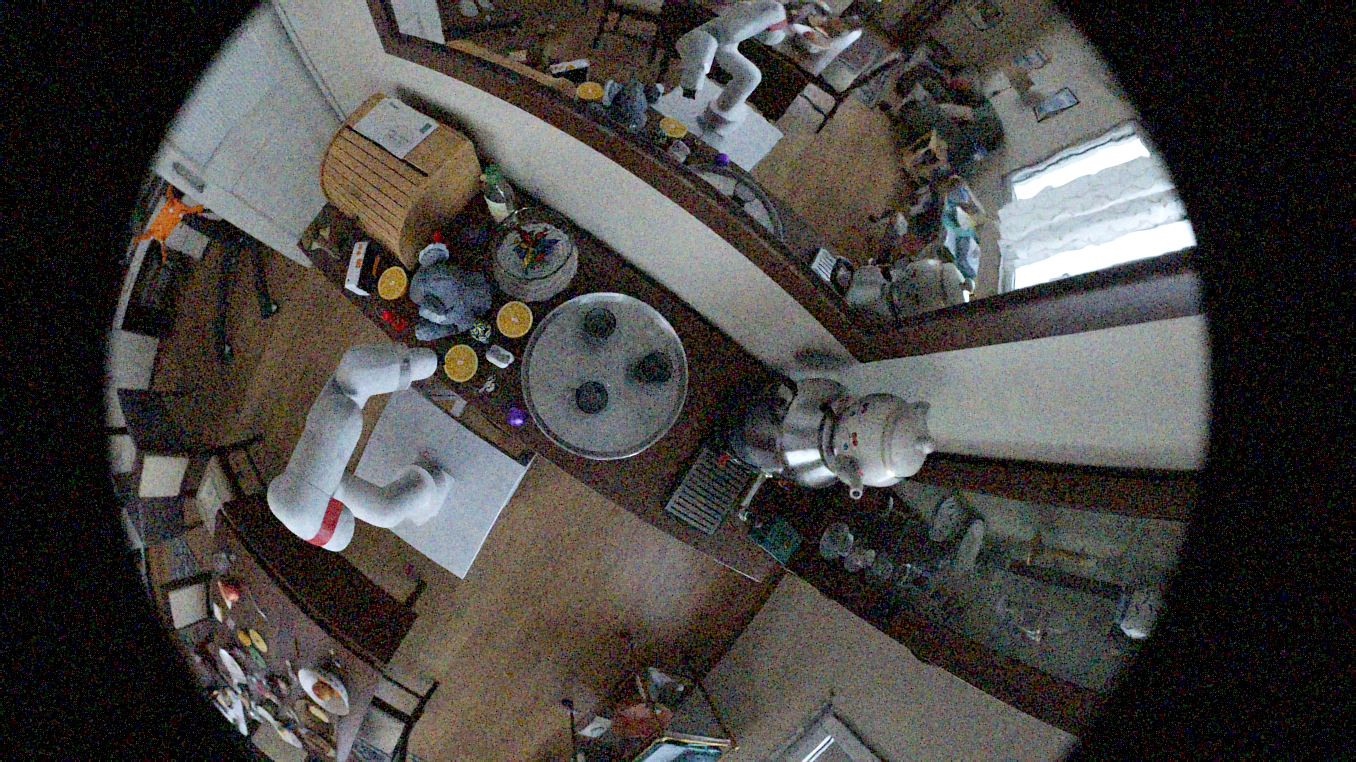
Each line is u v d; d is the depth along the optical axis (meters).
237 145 0.398
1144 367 0.119
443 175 0.546
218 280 0.987
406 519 0.747
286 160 0.698
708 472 0.795
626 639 1.500
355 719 0.556
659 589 1.631
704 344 0.823
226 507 0.534
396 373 0.432
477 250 0.707
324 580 0.759
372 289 0.640
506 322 0.682
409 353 0.456
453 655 1.339
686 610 1.658
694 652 1.657
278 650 0.501
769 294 0.595
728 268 0.602
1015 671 0.204
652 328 0.792
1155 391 0.109
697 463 0.790
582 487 1.572
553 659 1.473
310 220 1.058
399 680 1.219
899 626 0.457
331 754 0.436
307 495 0.271
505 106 0.470
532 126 0.499
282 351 1.187
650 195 0.534
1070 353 0.221
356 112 0.457
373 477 0.730
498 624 1.423
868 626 1.089
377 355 0.403
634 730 1.233
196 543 0.776
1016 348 0.293
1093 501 0.234
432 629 1.327
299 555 0.739
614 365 0.768
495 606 1.429
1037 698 0.136
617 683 1.308
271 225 0.821
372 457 0.733
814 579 0.729
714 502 0.795
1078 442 0.276
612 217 0.667
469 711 1.309
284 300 1.191
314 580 0.716
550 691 1.449
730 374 0.835
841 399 0.486
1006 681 0.206
